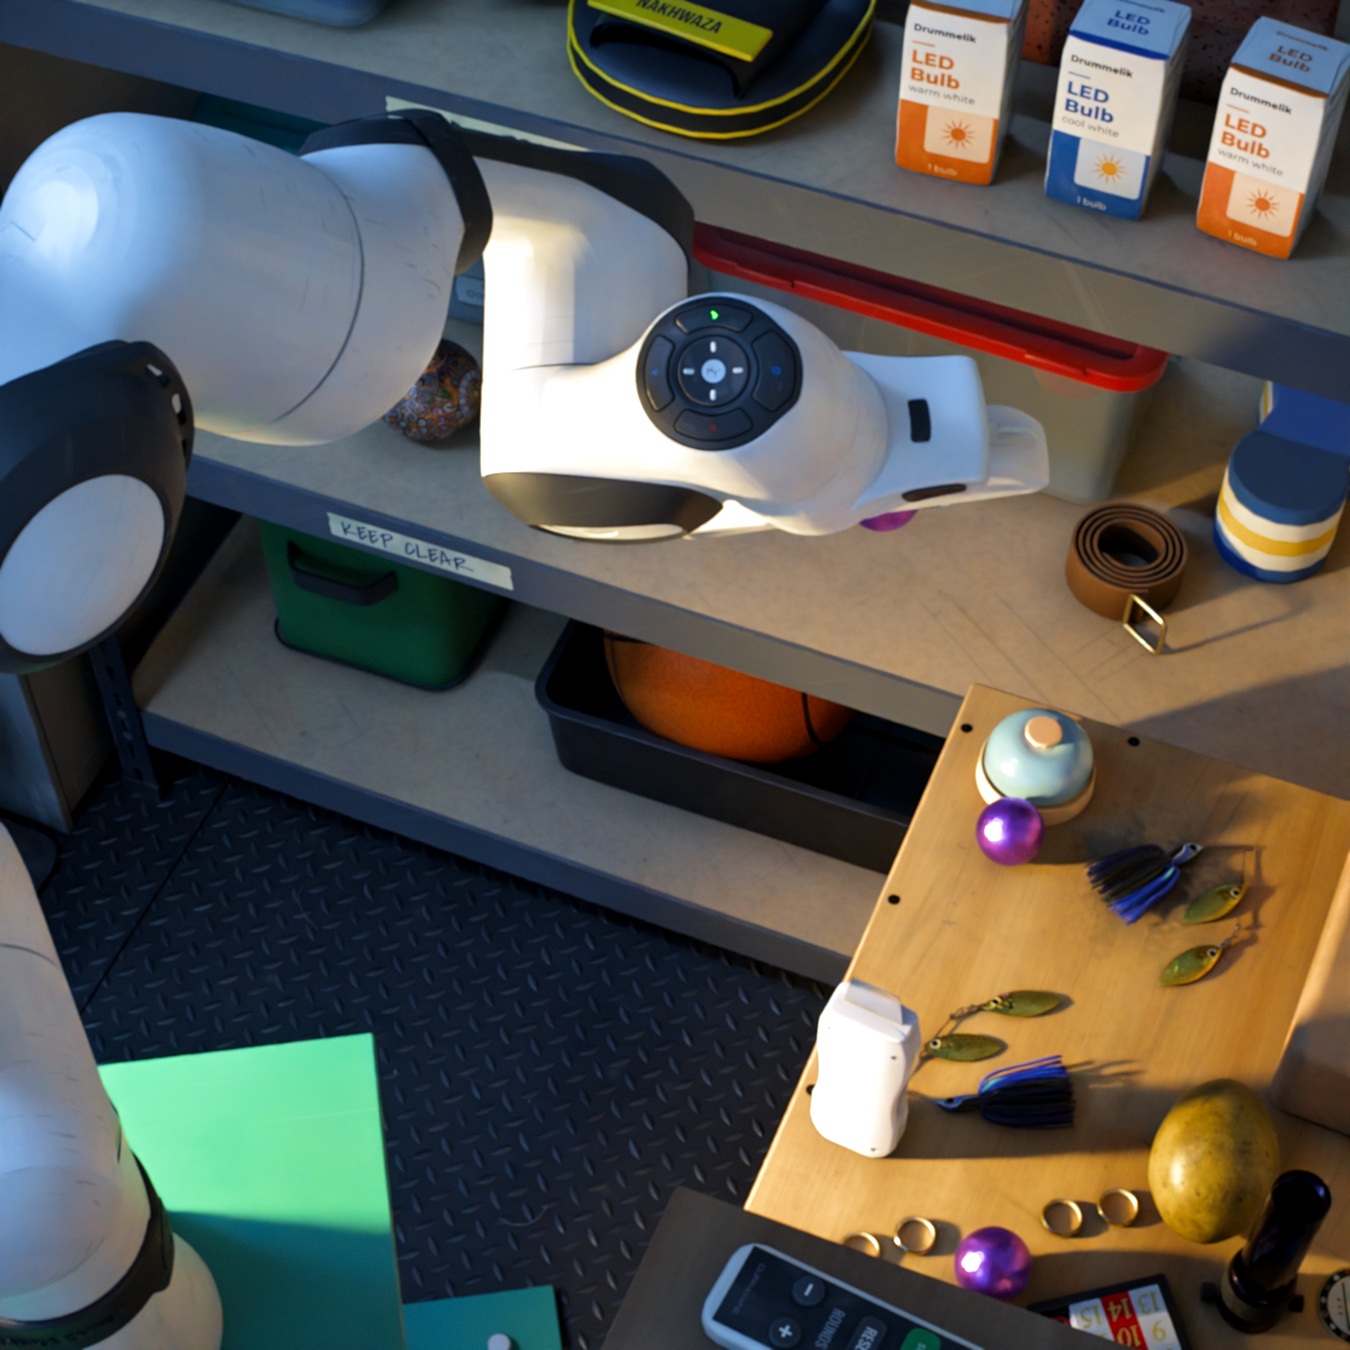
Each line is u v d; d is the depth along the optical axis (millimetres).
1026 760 1482
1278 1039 1404
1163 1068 1393
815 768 2121
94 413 756
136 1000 2126
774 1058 2091
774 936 2018
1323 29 1401
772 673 1753
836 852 2050
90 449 750
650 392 1040
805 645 1724
